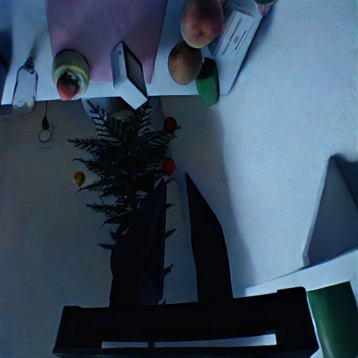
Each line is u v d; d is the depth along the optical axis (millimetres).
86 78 429
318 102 361
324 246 267
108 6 368
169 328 118
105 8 369
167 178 1226
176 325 114
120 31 409
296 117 413
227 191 696
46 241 973
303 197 411
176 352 92
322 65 344
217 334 124
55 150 1155
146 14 395
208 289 115
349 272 163
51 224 1007
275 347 88
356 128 298
